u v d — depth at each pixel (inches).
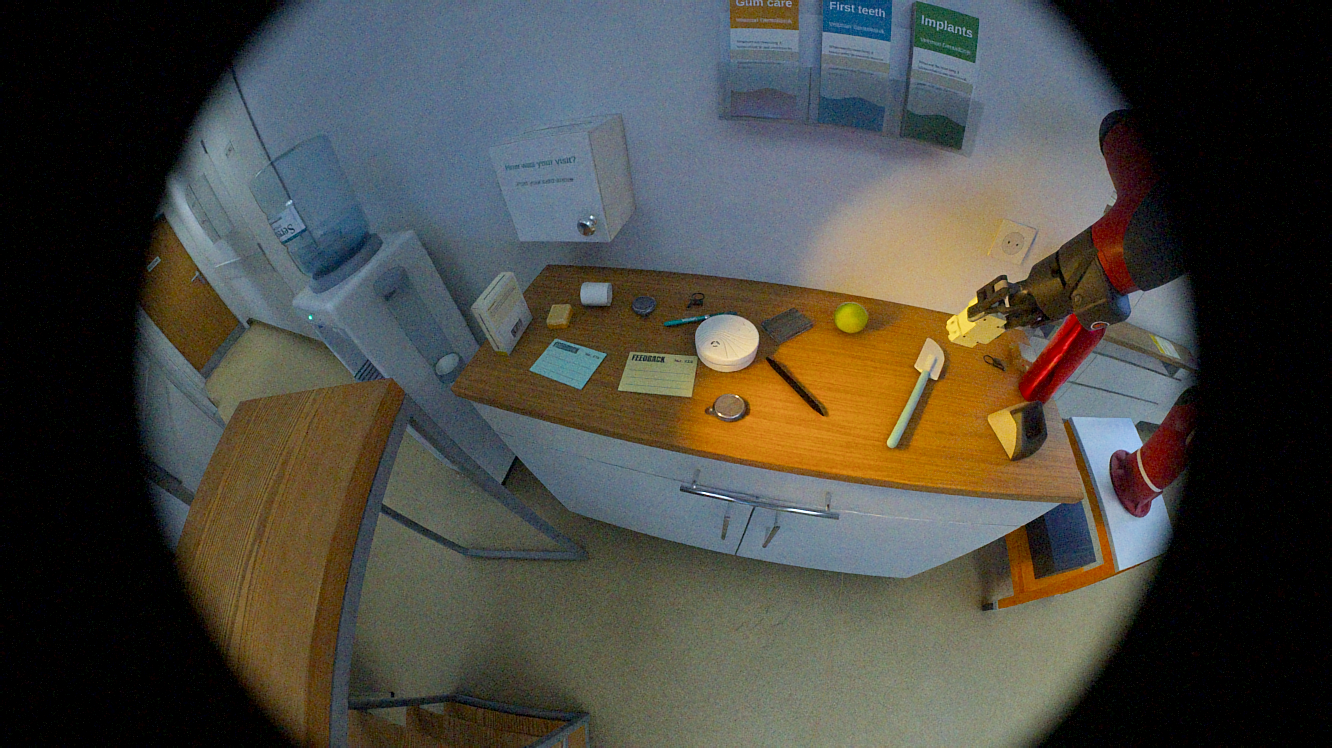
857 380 21.54
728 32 15.34
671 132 21.62
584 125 19.41
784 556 35.64
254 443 13.22
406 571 42.62
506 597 40.78
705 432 20.33
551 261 33.91
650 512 34.23
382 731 15.58
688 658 34.86
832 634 34.36
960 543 22.88
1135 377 29.71
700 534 36.04
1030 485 14.65
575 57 18.54
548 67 19.33
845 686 29.64
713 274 30.03
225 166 31.64
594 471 29.21
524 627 38.05
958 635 29.93
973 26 9.59
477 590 41.31
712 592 40.15
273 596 7.74
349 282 24.72
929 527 21.56
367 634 35.01
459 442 41.48
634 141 22.76
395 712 27.61
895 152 17.87
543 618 38.92
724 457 19.58
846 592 37.55
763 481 21.77
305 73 19.37
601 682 33.30
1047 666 21.80
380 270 27.29
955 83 12.29
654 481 26.88
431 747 15.60
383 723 16.15
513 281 25.40
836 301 26.67
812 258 25.98
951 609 32.52
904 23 11.75
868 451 18.26
